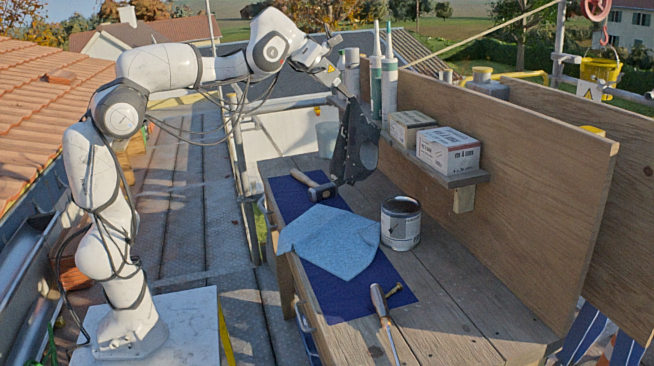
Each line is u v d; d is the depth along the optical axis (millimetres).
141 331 1039
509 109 814
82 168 846
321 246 1142
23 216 1775
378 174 1580
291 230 1232
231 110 1046
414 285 966
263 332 2010
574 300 719
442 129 1013
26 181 1797
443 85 1048
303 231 1222
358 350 796
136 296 1016
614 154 593
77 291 2379
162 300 1270
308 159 1778
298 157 1809
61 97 3223
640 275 687
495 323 825
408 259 1064
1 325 1803
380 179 1536
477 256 1030
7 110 2570
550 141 717
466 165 928
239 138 2186
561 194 711
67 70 4243
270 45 998
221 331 1383
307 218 1293
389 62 1184
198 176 3957
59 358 1871
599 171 617
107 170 886
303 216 1307
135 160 4544
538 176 765
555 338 765
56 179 2242
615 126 700
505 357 740
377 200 1382
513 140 820
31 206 1875
